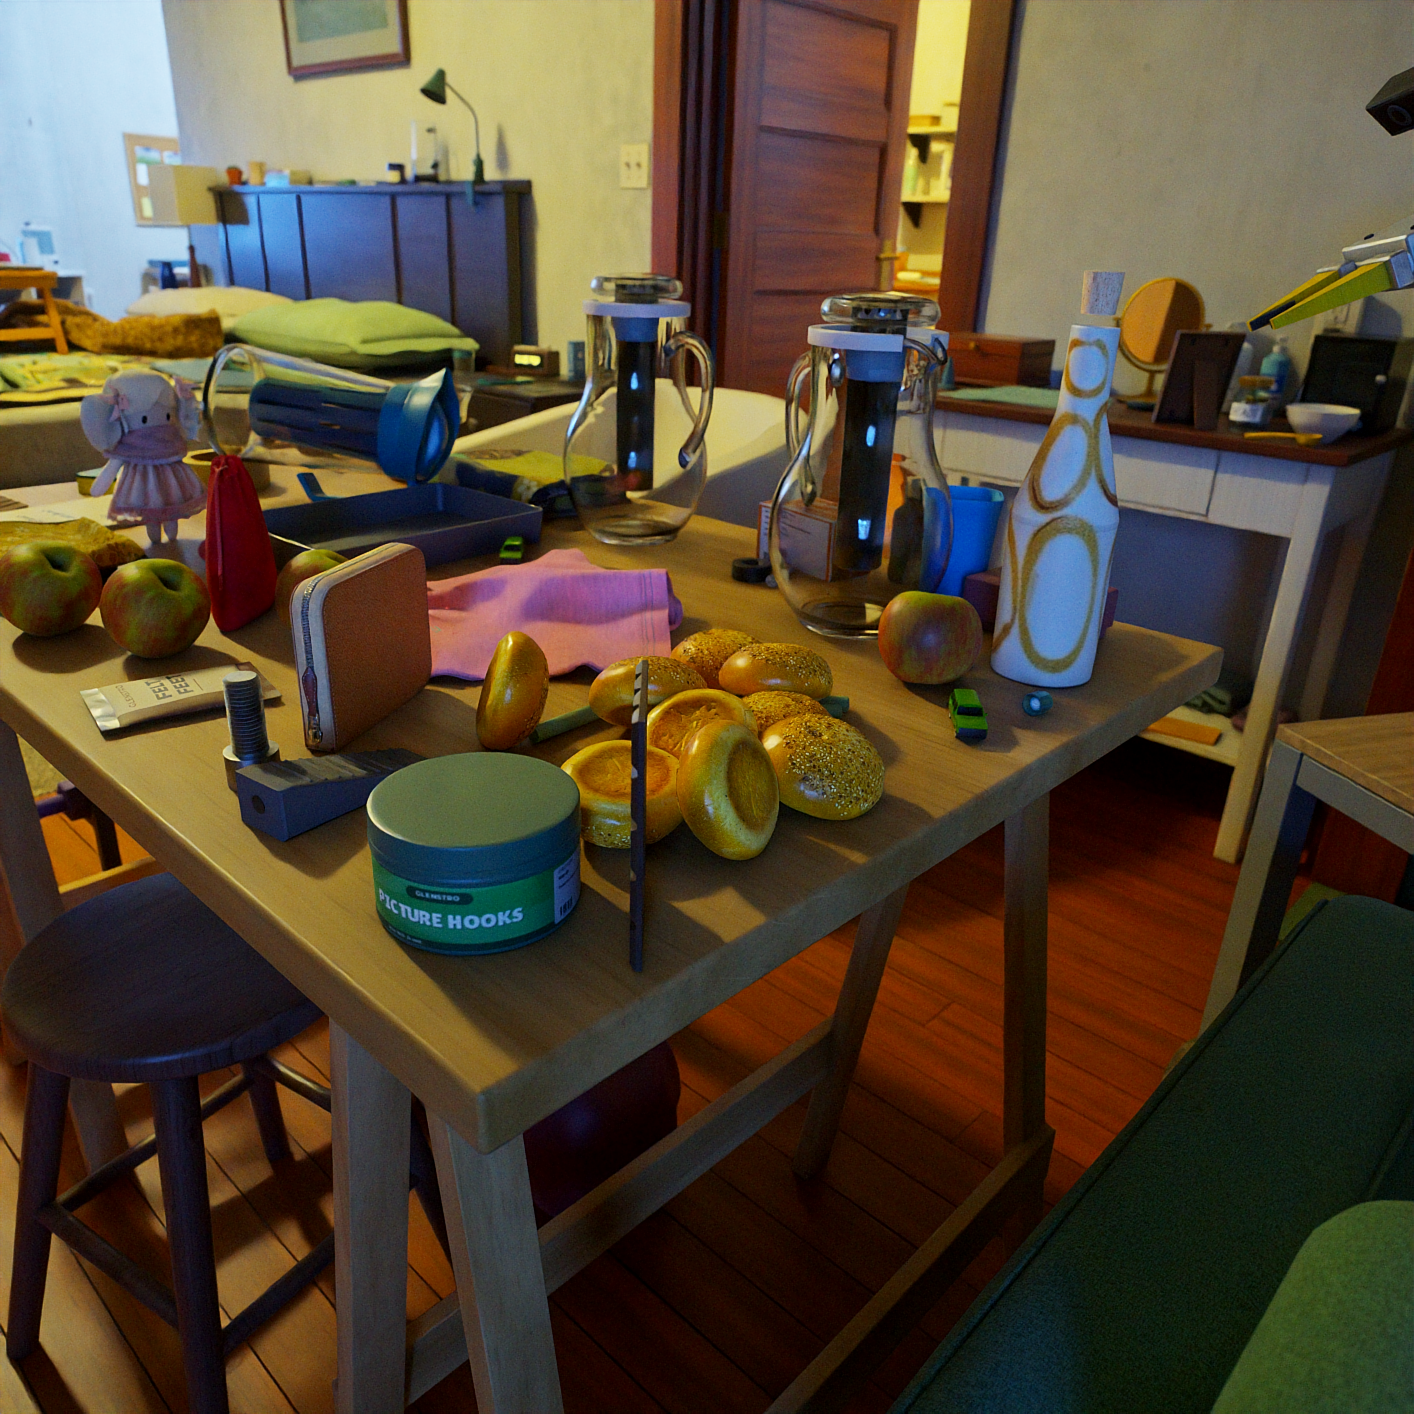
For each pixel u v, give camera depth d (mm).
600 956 497
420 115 3770
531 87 3371
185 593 802
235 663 811
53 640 842
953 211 2521
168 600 787
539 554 1113
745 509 2043
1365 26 1931
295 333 3577
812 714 645
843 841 599
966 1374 473
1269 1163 583
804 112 3244
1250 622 2328
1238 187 2131
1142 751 2516
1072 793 2310
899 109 3546
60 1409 1048
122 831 2037
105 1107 1280
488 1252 599
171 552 1075
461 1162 577
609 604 904
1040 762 706
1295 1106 623
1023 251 2454
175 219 4686
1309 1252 366
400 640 733
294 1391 1072
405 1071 454
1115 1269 519
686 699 653
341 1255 737
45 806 1612
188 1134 888
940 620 778
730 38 2997
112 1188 1288
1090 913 1893
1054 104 2326
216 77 4622
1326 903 852
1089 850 2093
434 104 3705
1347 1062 659
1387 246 727
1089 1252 529
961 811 643
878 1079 1499
